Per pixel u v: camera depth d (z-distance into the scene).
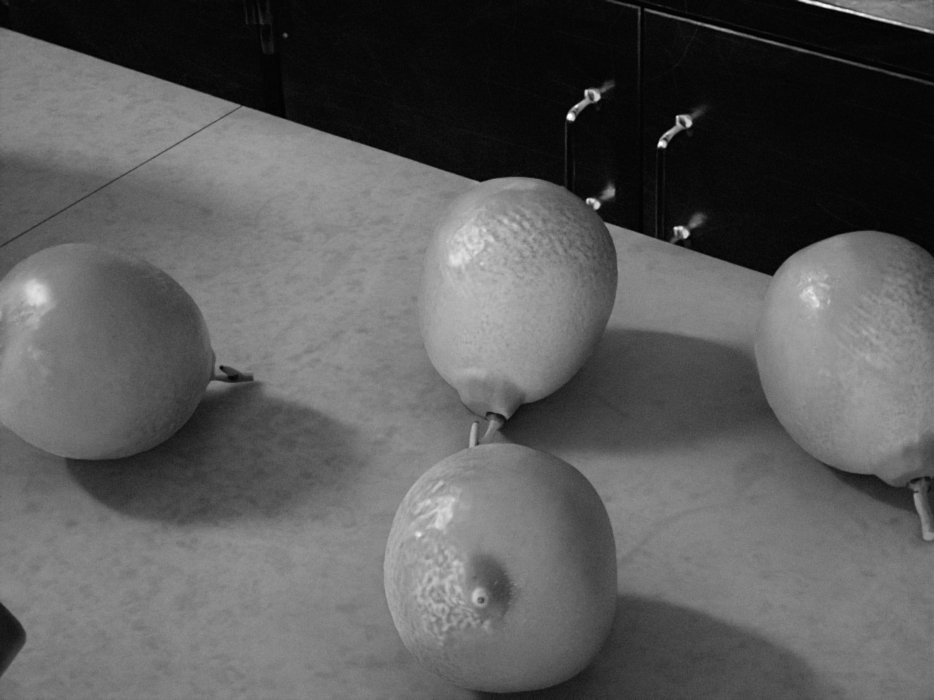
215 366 0.695
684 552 0.605
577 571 0.521
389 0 1.961
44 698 0.564
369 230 0.765
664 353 0.691
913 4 1.665
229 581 0.602
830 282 0.605
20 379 0.614
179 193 0.794
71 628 0.588
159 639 0.583
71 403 0.615
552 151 1.927
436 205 0.778
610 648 0.572
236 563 0.609
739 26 1.733
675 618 0.581
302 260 0.749
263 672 0.570
